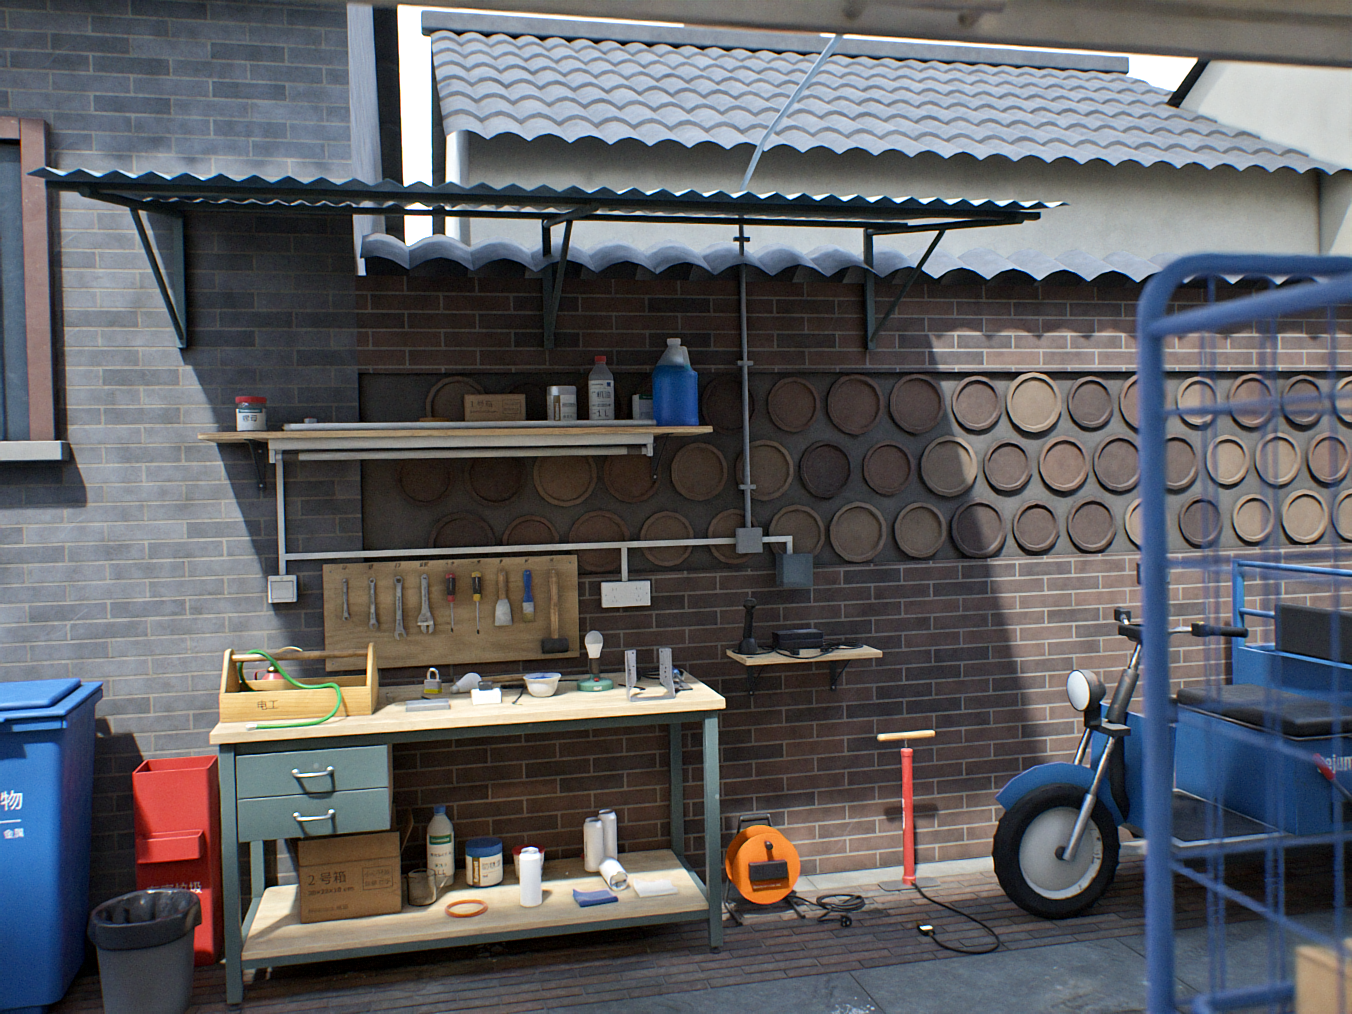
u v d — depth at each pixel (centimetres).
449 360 392.3
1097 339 447.4
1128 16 137.6
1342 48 142.3
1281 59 141.0
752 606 402.3
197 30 373.2
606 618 405.5
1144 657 114.8
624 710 345.5
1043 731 444.2
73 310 365.9
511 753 398.6
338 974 346.7
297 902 363.5
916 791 432.6
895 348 428.6
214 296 375.3
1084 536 448.8
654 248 416.8
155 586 372.3
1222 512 461.7
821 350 422.1
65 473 366.0
